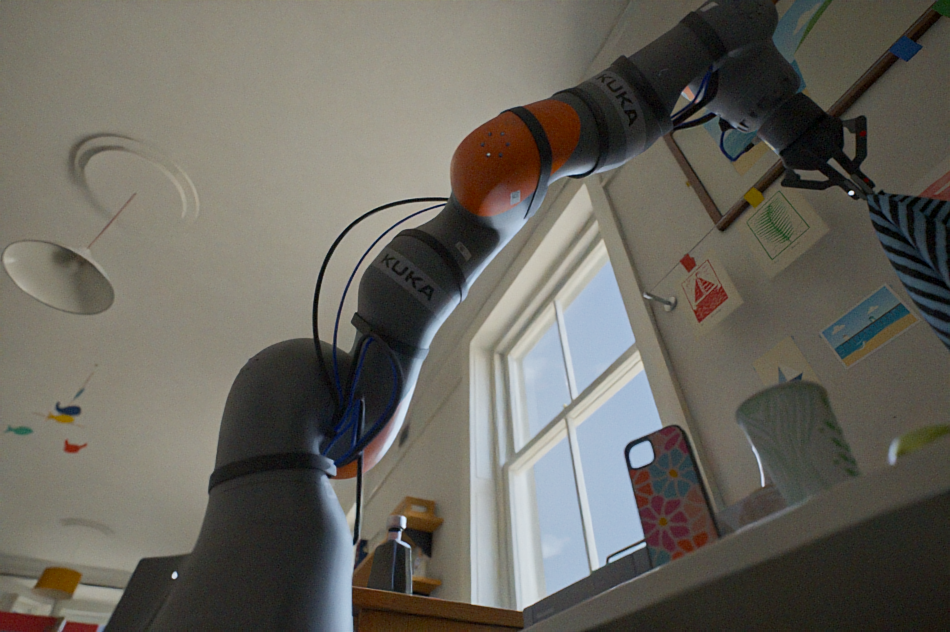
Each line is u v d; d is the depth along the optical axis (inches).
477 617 34.60
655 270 63.18
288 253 117.52
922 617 18.87
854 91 43.69
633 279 65.20
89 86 90.47
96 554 260.72
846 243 41.09
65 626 152.54
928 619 19.06
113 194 104.46
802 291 43.45
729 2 26.63
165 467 192.73
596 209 81.07
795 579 15.87
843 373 38.18
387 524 41.10
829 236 42.67
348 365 26.60
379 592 32.90
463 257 27.87
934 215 24.62
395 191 105.45
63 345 141.76
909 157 38.52
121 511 222.08
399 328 26.34
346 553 21.53
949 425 14.68
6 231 113.59
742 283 49.77
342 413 24.53
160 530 237.19
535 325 108.83
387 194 105.99
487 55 86.24
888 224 25.48
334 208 108.57
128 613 19.55
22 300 129.17
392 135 96.66
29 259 85.06
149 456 186.72
